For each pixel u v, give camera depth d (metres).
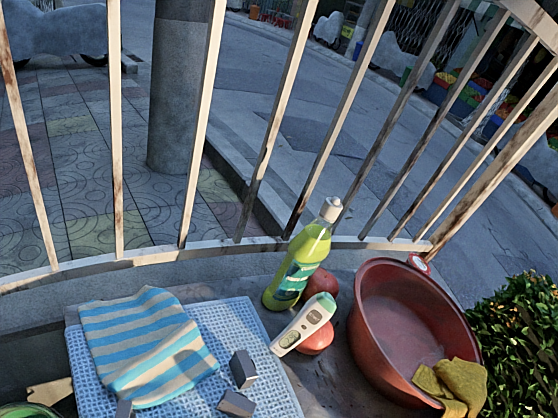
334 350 0.569
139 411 0.518
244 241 0.649
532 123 0.285
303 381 0.543
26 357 0.785
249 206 0.548
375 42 0.229
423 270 0.530
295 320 0.485
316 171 0.474
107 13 0.213
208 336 0.569
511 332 0.528
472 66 0.221
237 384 0.533
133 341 0.551
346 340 0.579
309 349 0.520
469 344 0.472
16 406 0.878
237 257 0.755
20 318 0.680
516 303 0.492
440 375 0.453
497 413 0.616
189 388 0.524
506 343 0.551
